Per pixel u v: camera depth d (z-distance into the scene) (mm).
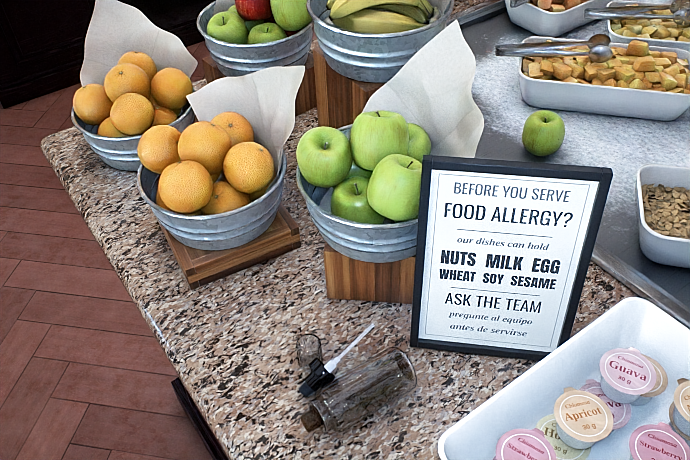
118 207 1097
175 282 973
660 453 583
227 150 912
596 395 661
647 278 947
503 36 1495
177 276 981
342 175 826
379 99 912
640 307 707
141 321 2088
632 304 707
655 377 639
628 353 660
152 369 1956
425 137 867
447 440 600
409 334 892
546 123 1137
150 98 1183
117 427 1823
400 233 797
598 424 605
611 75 1219
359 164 817
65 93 3073
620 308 701
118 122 1066
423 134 867
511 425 654
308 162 806
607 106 1235
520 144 1205
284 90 945
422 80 876
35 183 2602
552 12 1411
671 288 950
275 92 958
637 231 1035
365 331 898
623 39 1331
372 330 898
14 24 2835
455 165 707
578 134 1222
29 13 2845
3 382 1940
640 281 929
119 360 1983
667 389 697
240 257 967
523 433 601
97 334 2056
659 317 694
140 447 1778
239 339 895
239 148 888
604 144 1198
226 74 1201
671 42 1310
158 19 3323
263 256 989
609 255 966
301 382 843
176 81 1125
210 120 1018
